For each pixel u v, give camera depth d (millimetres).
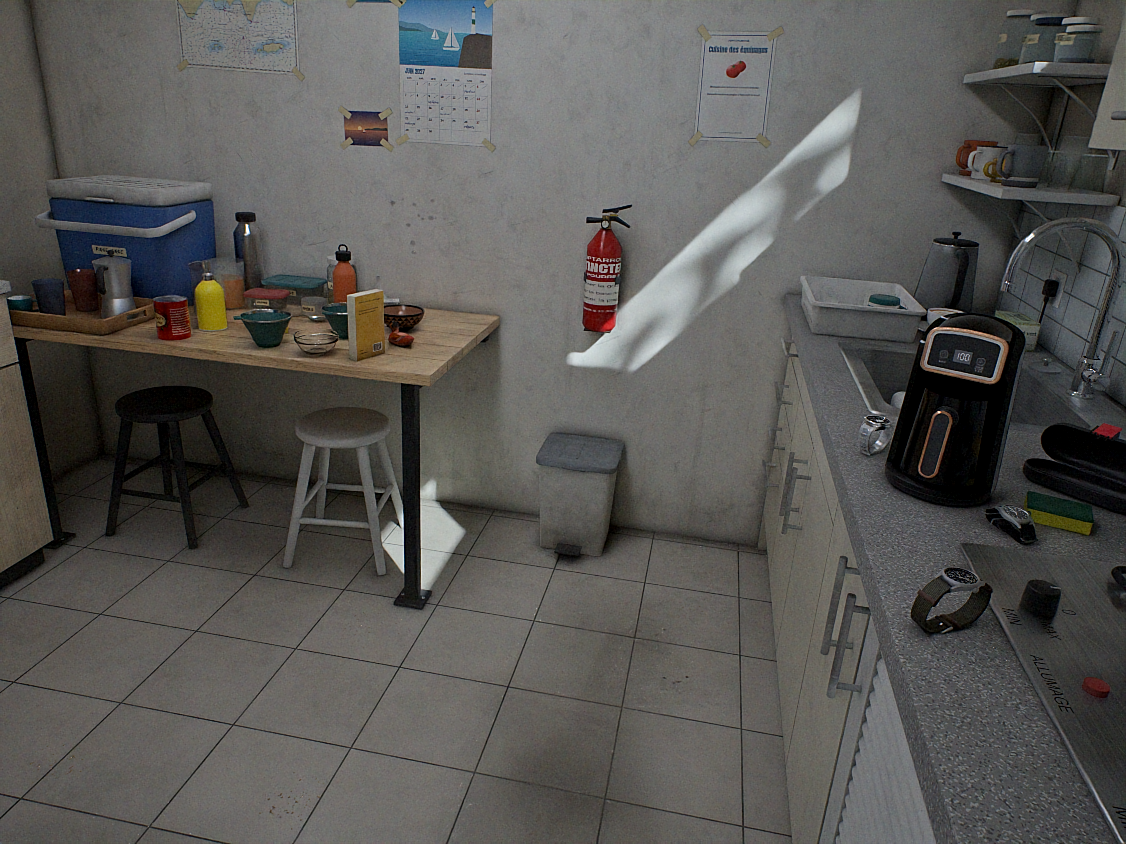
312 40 2569
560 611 2438
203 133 2747
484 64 2490
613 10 2369
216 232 2864
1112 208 1796
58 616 2288
